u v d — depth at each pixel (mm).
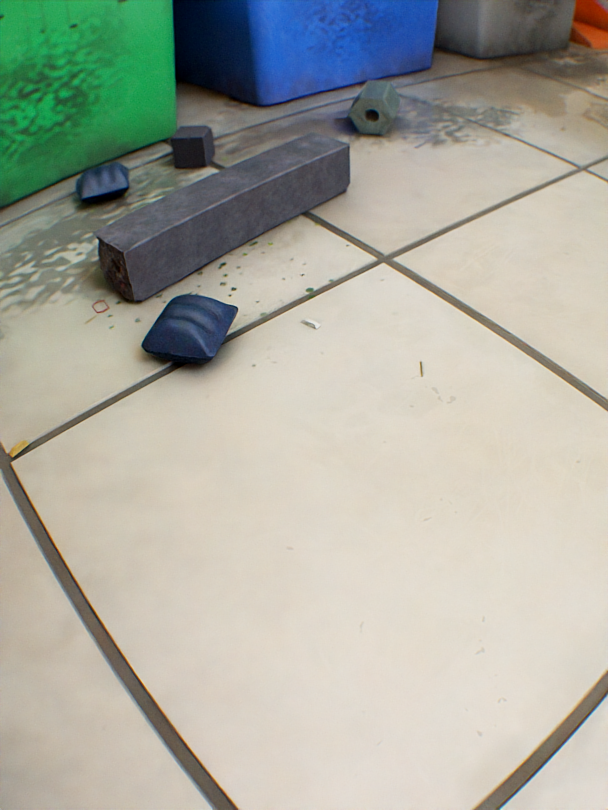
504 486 317
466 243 477
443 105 709
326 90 745
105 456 344
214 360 394
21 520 315
